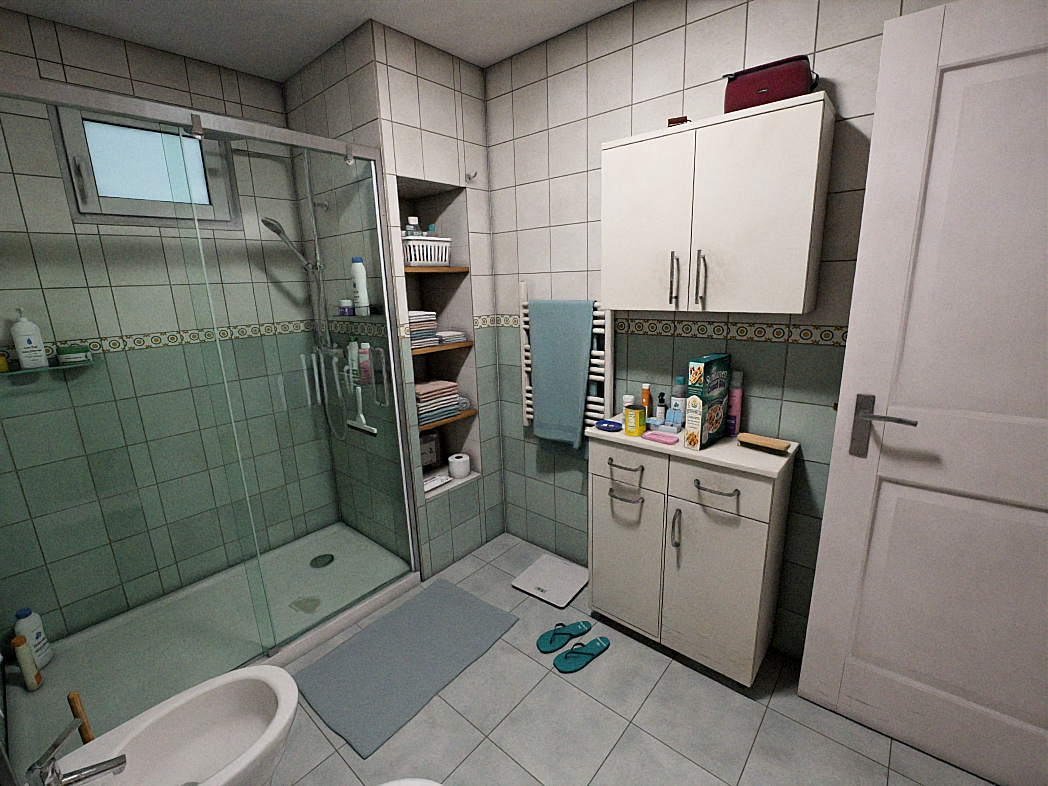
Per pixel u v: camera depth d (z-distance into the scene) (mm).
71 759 1010
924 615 1289
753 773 1323
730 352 1653
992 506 1154
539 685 1648
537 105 1969
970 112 1035
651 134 1483
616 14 1673
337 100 1913
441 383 2278
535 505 2468
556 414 2121
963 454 1164
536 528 2499
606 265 1684
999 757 1237
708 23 1487
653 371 1865
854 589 1386
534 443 2384
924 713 1332
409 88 1840
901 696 1362
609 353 1900
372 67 1724
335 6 1598
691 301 1508
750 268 1373
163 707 1141
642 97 1674
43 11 1532
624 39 1673
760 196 1317
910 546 1278
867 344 1245
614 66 1718
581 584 2157
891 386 1232
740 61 1450
